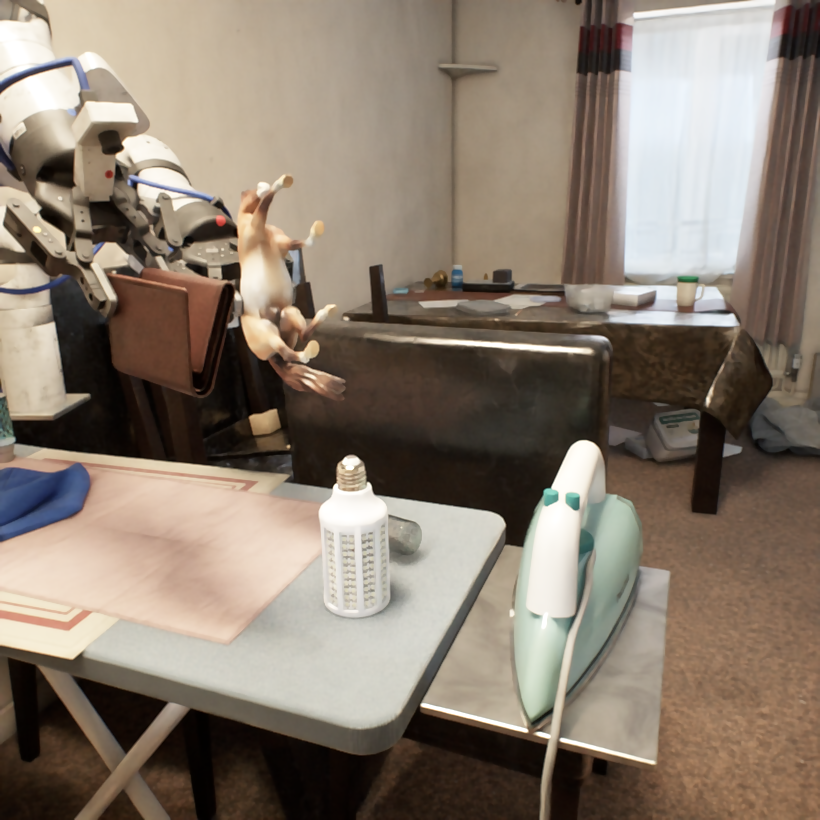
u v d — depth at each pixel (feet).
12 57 1.928
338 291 10.381
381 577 2.082
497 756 3.631
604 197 13.427
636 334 8.787
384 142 11.426
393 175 11.876
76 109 1.935
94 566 2.382
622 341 8.857
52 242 1.781
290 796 4.427
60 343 5.223
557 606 1.760
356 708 1.715
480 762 5.321
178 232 2.019
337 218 10.154
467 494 3.124
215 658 1.908
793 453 11.165
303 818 4.443
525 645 1.788
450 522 2.649
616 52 12.477
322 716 1.702
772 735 5.529
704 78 13.159
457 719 1.760
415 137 12.636
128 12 6.215
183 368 1.716
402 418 3.115
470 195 14.723
